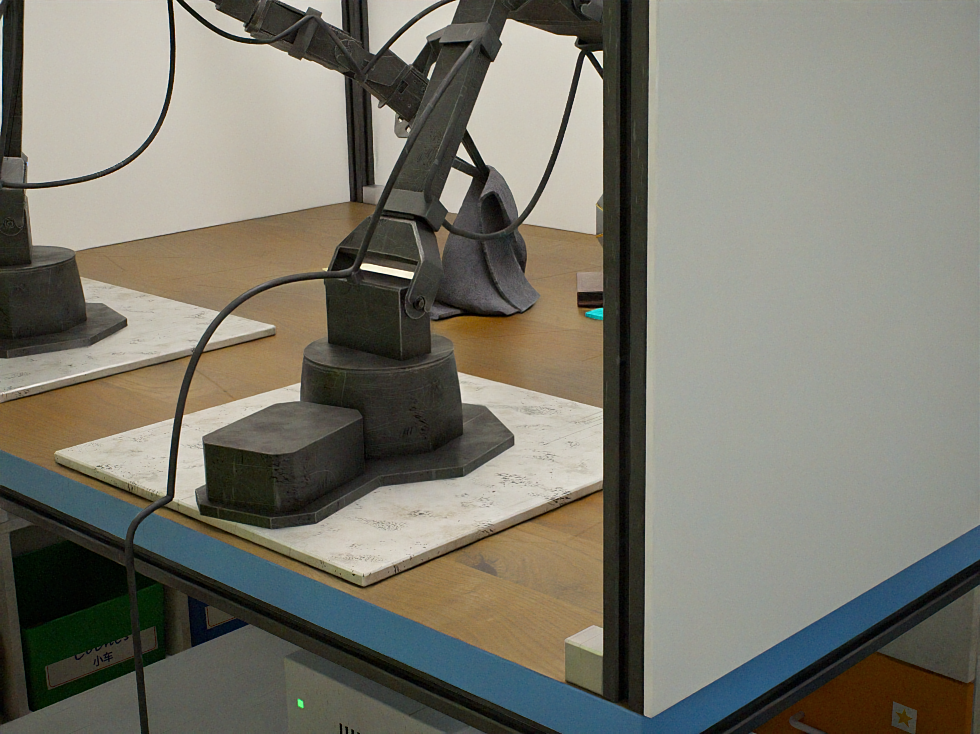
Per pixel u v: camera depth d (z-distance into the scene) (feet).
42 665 8.385
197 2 7.289
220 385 4.943
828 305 3.024
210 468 3.747
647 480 2.715
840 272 3.035
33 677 8.376
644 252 2.614
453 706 3.269
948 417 3.477
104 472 4.083
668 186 2.590
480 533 3.657
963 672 6.638
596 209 6.588
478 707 3.249
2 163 5.175
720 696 3.025
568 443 4.226
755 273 2.822
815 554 3.155
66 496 4.167
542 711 3.030
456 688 3.249
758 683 3.120
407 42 7.772
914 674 6.820
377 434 4.029
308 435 3.772
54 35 6.788
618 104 2.589
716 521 2.871
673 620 2.826
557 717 3.003
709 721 3.011
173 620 8.988
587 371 5.015
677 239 2.634
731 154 2.704
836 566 3.227
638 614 2.797
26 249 5.309
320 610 3.471
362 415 4.013
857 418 3.182
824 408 3.081
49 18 6.757
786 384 2.963
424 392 4.046
